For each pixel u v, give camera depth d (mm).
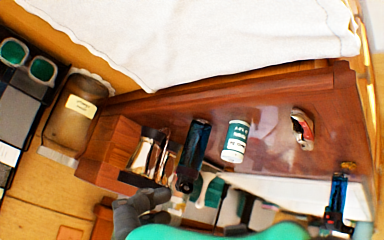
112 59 369
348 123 280
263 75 317
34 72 403
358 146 330
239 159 354
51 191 562
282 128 354
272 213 1434
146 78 402
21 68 373
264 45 254
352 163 390
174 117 443
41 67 410
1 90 378
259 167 610
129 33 301
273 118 333
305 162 472
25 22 338
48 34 359
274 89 280
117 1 248
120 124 518
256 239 122
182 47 300
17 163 421
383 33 1039
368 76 410
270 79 298
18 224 490
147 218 252
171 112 424
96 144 542
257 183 1014
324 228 452
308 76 256
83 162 550
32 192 526
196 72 344
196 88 389
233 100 323
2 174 396
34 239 514
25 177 516
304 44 231
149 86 419
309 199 887
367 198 628
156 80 400
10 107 387
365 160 371
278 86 278
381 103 1586
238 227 149
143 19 268
